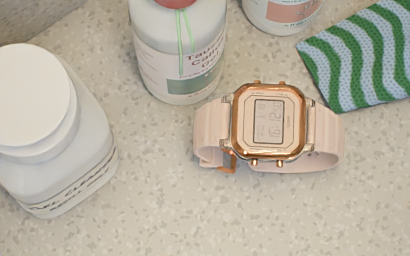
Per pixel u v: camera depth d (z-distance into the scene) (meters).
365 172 0.520
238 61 0.535
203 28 0.436
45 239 0.510
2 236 0.511
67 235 0.511
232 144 0.456
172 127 0.526
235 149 0.456
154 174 0.519
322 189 0.517
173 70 0.470
